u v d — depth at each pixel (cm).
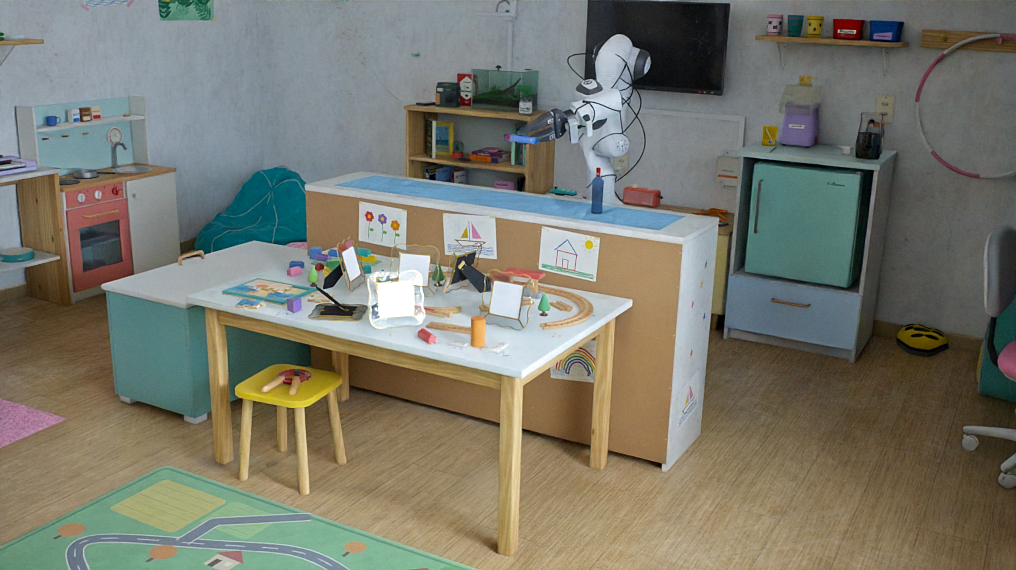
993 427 347.2
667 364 322.0
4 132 475.6
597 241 323.9
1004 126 426.8
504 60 537.1
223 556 274.8
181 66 566.4
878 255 451.3
